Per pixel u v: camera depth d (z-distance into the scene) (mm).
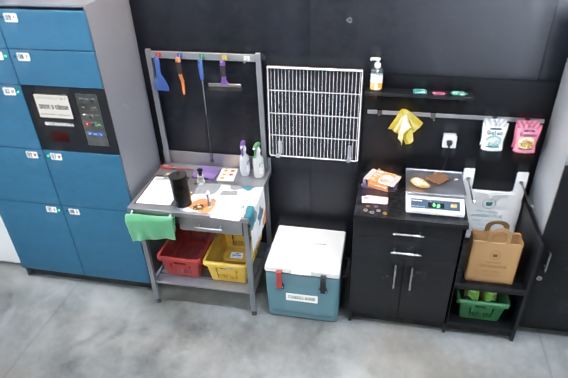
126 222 2826
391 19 2540
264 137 3014
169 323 3133
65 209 3092
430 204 2615
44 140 2831
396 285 2884
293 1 2584
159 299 3288
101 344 3002
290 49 2727
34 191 3058
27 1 2453
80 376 2811
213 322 3132
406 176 2787
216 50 2812
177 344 2990
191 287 3406
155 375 2806
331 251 3042
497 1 2401
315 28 2638
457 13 2465
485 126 2652
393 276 2851
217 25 2731
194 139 3167
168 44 2847
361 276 2898
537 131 2609
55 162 2898
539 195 2721
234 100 2962
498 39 2495
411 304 2943
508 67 2559
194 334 3053
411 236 2620
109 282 3466
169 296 3336
